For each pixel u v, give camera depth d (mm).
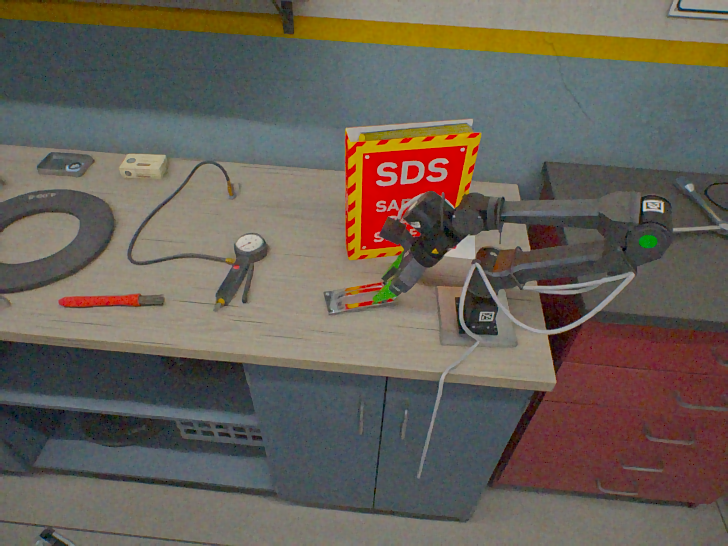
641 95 1187
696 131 1238
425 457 1271
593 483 1565
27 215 1236
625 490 1580
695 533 1626
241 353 975
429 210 887
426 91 1227
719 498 1706
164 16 1155
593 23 1084
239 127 1344
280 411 1166
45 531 1171
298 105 1283
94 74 1272
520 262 889
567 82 1180
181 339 992
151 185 1335
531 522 1634
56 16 1177
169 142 1398
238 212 1269
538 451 1446
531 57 1147
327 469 1378
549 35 1110
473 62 1167
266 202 1300
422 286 1111
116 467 1608
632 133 1257
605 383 1176
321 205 1299
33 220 1224
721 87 1157
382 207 1061
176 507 1632
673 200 1226
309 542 1572
